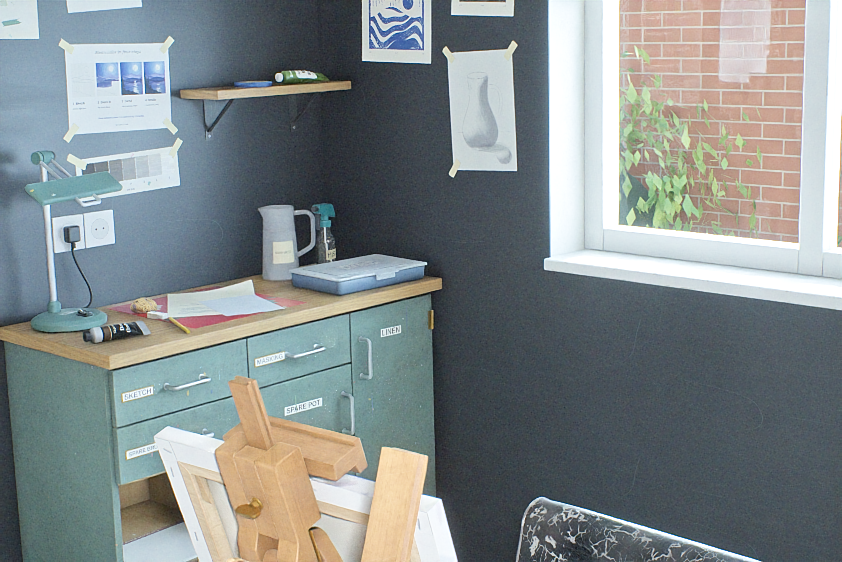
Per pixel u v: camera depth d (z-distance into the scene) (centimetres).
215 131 351.0
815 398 287.1
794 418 291.3
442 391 362.5
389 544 63.6
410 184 358.5
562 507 159.3
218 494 117.1
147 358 287.6
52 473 305.6
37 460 309.3
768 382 294.2
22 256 313.7
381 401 345.9
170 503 340.5
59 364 296.0
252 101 358.9
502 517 354.8
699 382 306.4
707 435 307.2
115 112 327.8
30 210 313.9
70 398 295.2
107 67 324.7
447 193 349.9
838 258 293.6
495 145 336.2
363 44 361.9
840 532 288.1
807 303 281.8
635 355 317.3
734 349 298.7
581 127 333.6
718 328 300.7
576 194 335.3
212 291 342.7
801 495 293.1
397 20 352.2
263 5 358.0
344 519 106.7
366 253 374.2
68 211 321.4
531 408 342.0
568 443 335.5
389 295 340.5
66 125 318.3
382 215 367.5
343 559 109.5
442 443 365.7
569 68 327.3
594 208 335.9
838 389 283.1
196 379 300.7
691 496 312.8
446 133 346.9
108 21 323.5
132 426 289.3
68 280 323.6
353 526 106.3
